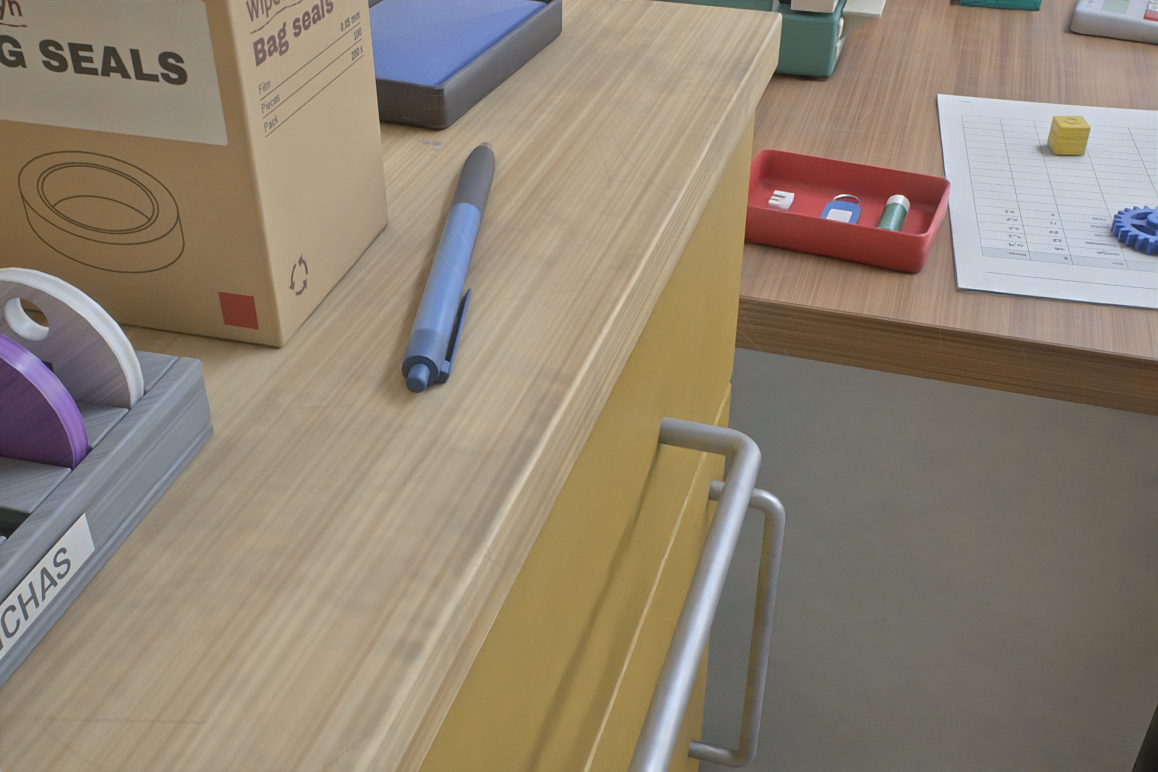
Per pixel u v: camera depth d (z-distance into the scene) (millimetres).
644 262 345
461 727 274
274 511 255
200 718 210
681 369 474
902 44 1031
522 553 272
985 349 660
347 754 204
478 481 263
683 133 418
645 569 472
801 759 1040
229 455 270
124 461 242
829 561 917
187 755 204
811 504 894
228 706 212
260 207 284
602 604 403
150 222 294
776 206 764
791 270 711
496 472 266
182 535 249
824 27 935
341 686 216
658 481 466
